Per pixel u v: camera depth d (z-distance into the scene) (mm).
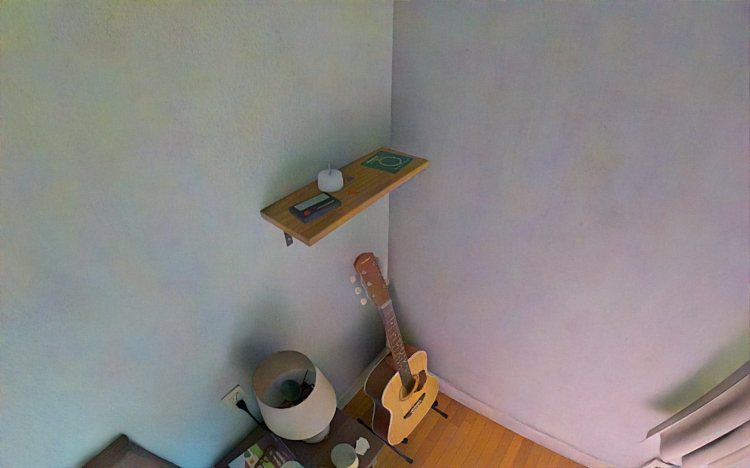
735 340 558
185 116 441
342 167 830
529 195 791
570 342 929
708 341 614
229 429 801
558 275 848
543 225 806
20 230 270
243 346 753
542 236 824
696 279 587
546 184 747
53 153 286
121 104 346
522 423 1311
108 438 449
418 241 1133
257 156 599
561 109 635
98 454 413
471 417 1466
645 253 654
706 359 634
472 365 1319
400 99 882
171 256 506
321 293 980
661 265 637
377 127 901
